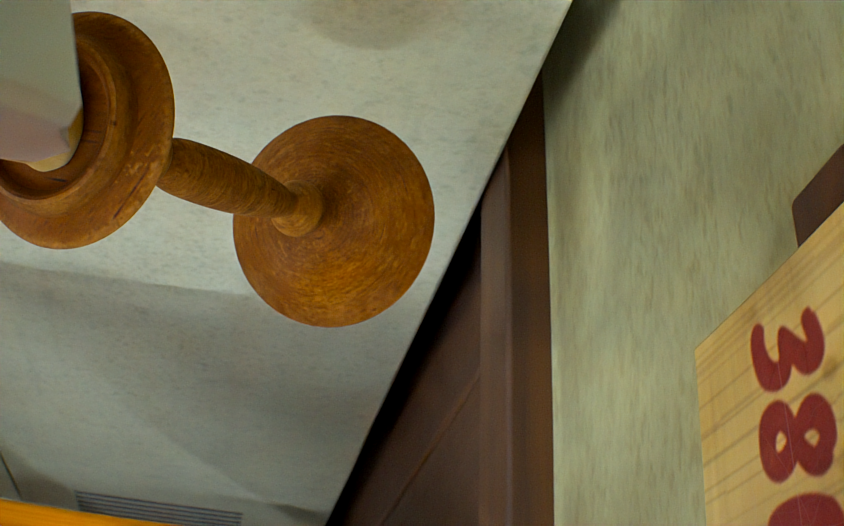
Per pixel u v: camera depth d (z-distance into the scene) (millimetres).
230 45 419
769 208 267
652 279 342
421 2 396
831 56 242
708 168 309
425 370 715
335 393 720
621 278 371
